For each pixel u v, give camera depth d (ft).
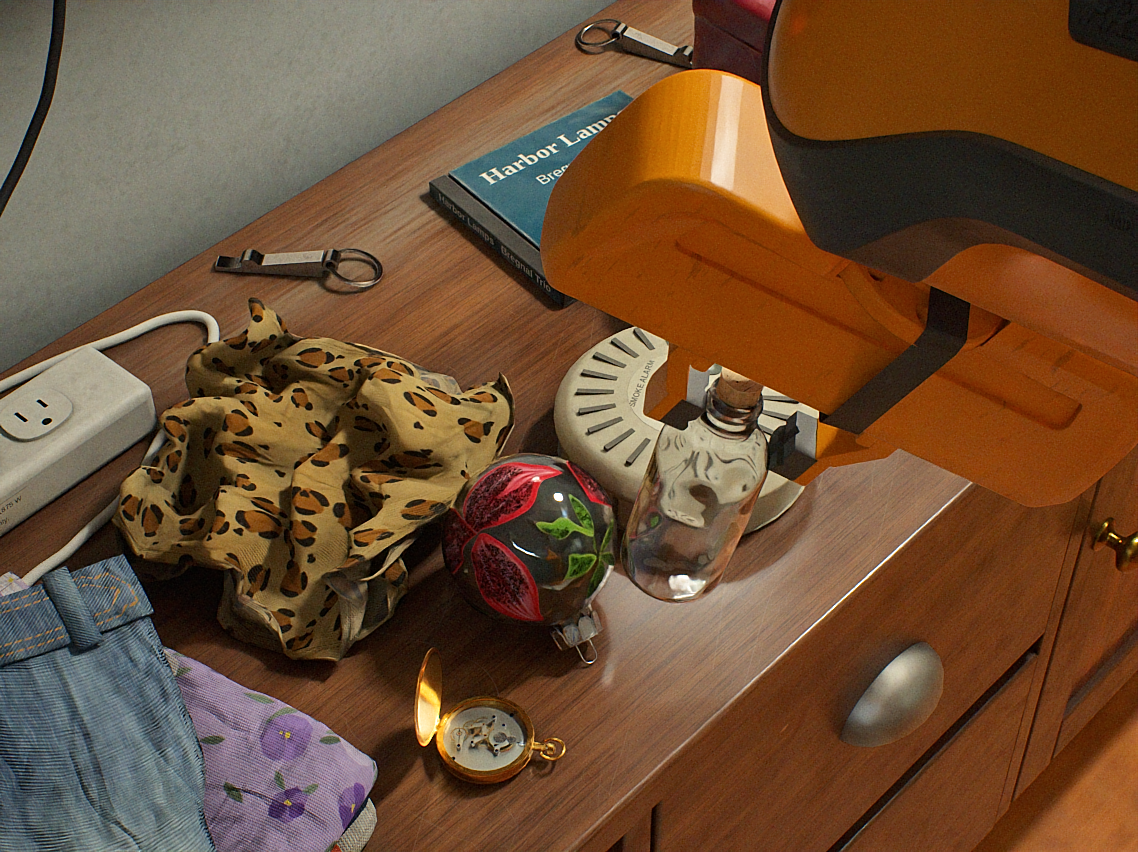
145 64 3.372
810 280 1.922
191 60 3.447
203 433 3.099
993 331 1.938
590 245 1.890
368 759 2.602
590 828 2.742
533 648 2.962
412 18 3.825
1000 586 3.710
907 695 3.436
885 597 3.262
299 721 2.630
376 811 2.761
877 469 3.219
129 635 2.696
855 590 3.043
